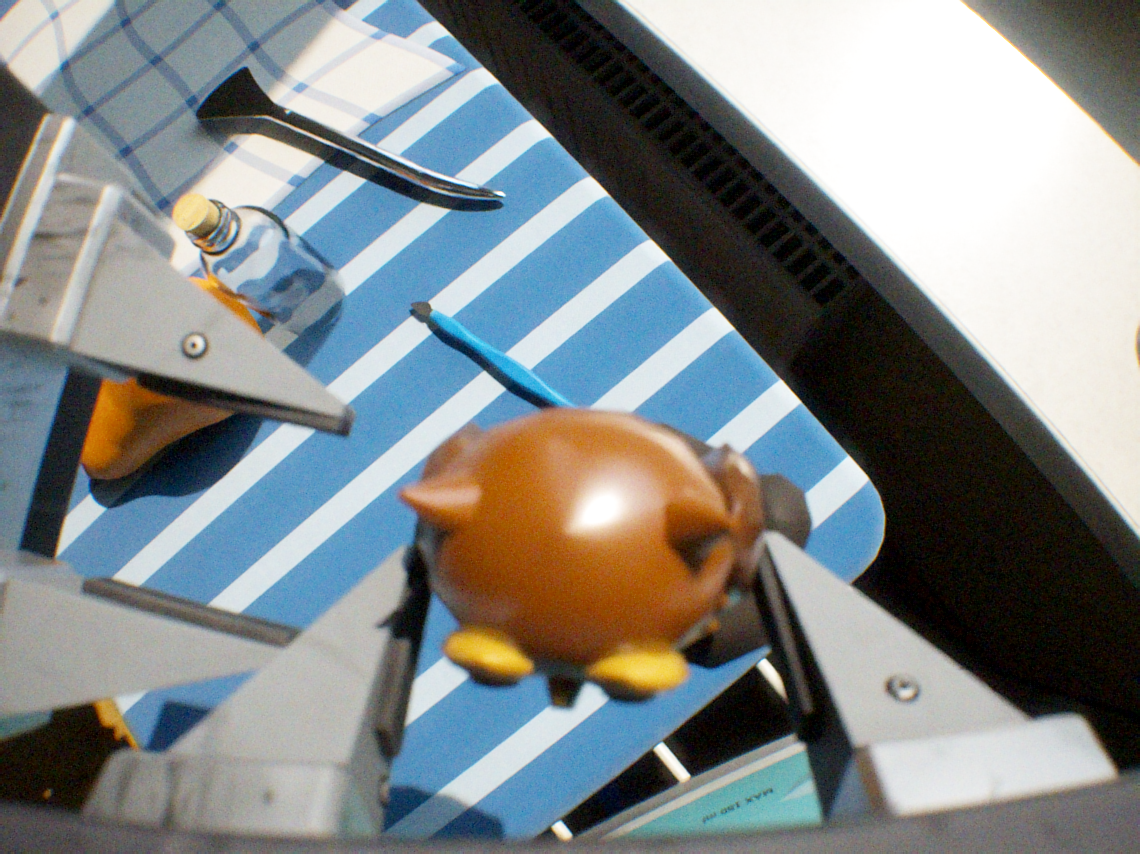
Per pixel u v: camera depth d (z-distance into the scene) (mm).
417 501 64
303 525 324
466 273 336
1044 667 828
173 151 371
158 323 89
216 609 91
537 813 290
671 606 66
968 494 701
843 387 806
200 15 388
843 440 937
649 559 65
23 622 80
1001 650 940
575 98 562
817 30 371
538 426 71
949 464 694
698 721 1109
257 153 363
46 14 408
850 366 746
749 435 308
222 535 328
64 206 87
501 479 68
